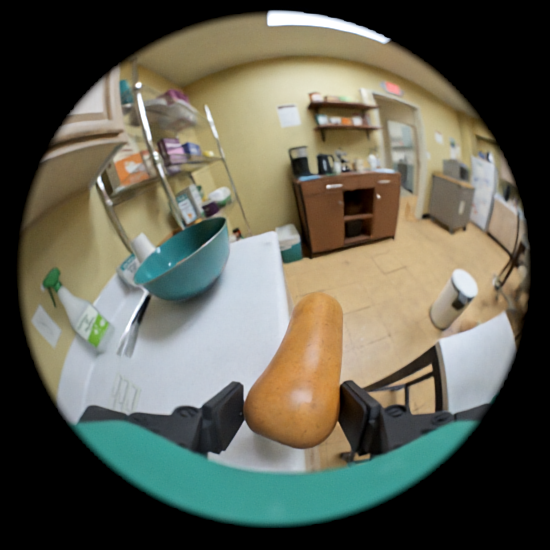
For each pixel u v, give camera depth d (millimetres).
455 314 497
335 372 72
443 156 945
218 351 187
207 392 140
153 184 617
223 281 313
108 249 351
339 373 75
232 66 558
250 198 1700
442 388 75
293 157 1190
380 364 714
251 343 188
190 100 802
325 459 347
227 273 332
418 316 821
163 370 170
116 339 242
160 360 186
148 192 583
